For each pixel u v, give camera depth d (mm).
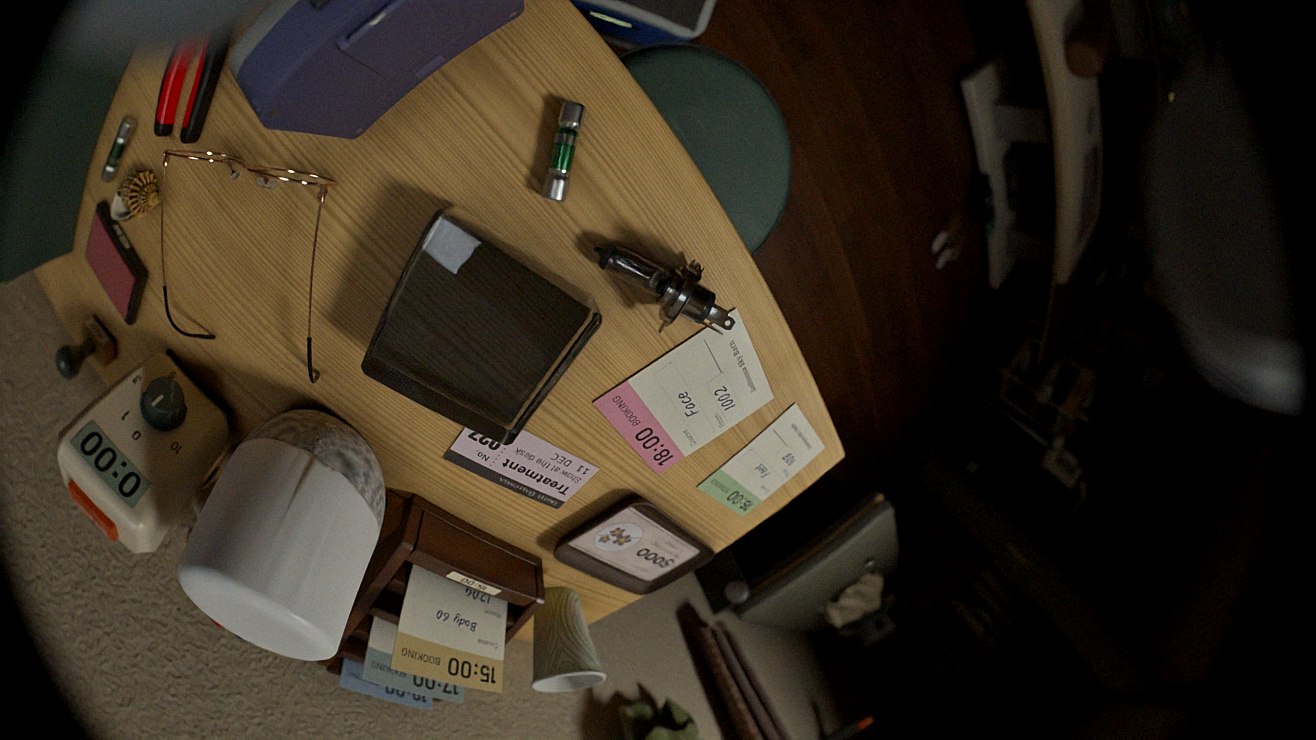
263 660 139
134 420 85
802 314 1257
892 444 1948
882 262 1252
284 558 106
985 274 1499
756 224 485
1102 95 742
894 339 1482
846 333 1367
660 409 270
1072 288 975
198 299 135
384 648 195
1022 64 924
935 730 1900
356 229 161
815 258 1162
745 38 771
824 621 1432
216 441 150
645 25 533
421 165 158
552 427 255
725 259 229
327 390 195
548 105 162
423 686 195
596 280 215
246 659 125
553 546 320
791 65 831
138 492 71
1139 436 1633
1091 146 601
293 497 130
